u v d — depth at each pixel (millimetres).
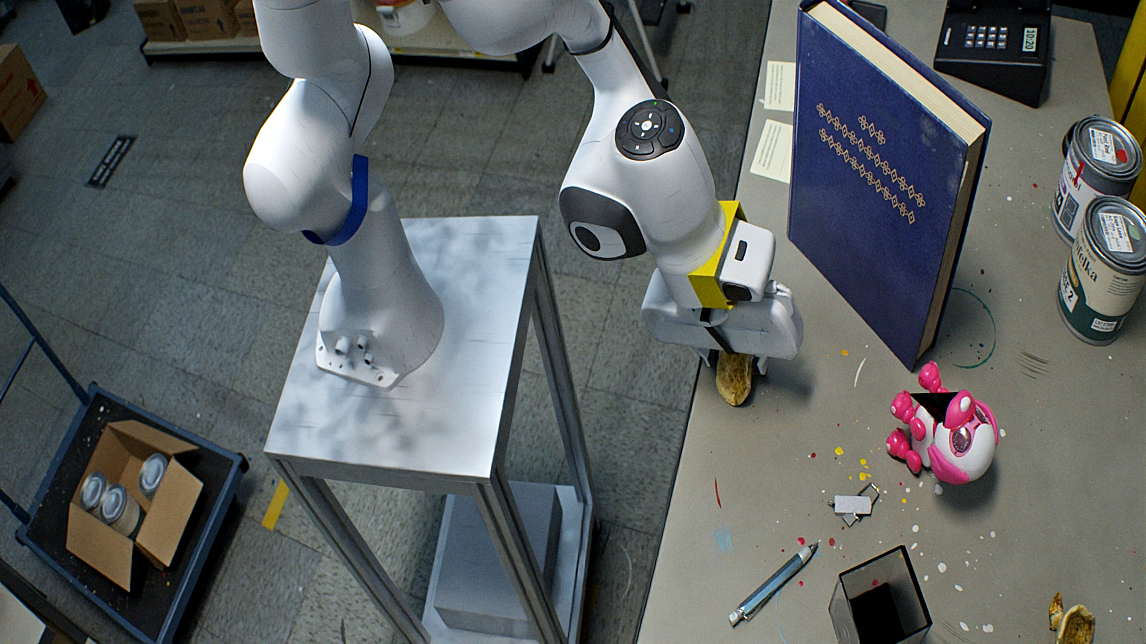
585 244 806
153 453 1937
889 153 762
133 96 3616
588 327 2207
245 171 825
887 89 724
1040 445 791
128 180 3185
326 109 849
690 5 2910
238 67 3457
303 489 1145
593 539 1863
